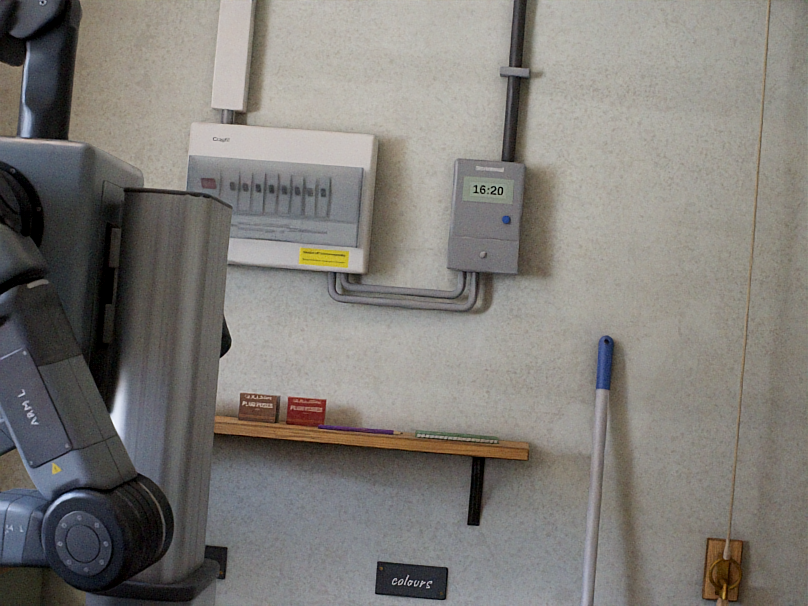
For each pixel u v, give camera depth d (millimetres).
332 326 3044
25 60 1883
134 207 1792
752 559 2990
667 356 3005
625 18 3018
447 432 2991
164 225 1787
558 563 3012
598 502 2938
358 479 3038
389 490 3034
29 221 1737
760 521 2990
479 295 3028
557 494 3014
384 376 3037
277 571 3045
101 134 3077
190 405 1800
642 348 3008
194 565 1890
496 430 3023
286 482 3046
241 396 2971
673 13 3012
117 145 3075
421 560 3028
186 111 3067
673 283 3006
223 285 1946
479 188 2963
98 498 1598
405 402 3034
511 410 3021
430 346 3032
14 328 1611
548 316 3019
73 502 1606
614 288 3012
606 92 3018
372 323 3040
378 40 3046
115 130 3075
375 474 3036
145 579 1784
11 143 1753
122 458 1656
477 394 3026
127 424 1786
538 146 3025
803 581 2983
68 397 1617
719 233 3002
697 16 3009
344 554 3037
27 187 1748
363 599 3034
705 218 3004
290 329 3049
